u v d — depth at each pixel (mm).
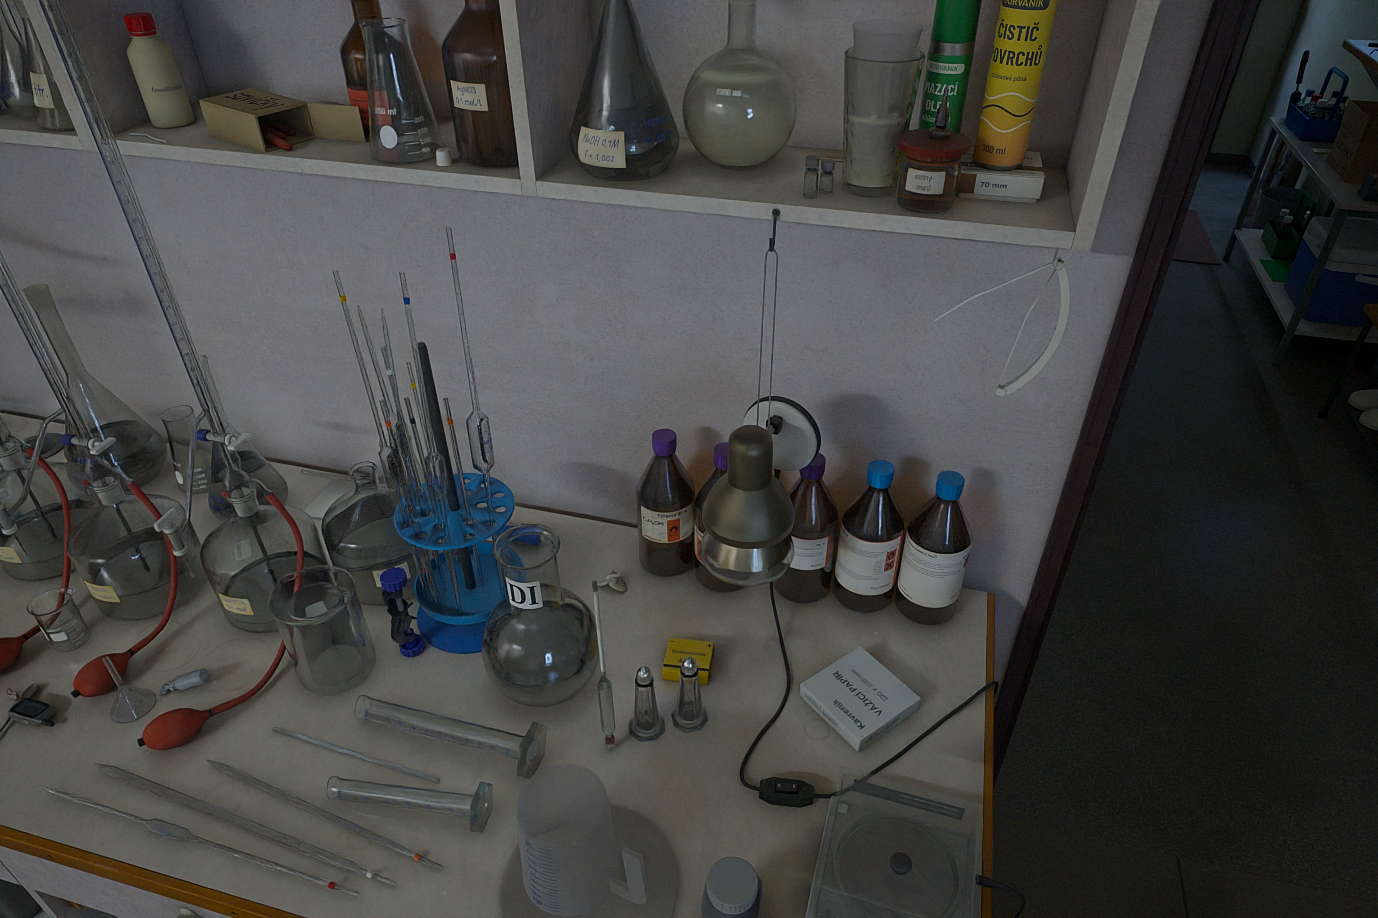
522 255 1295
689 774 1126
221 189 1372
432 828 1069
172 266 1491
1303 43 4825
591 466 1496
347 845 1052
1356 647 2354
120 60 1138
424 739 1170
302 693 1231
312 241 1383
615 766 1136
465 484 1281
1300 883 1844
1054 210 923
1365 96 3993
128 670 1266
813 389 1293
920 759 1143
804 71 1047
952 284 1147
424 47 1155
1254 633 2394
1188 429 3170
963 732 1176
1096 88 894
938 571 1258
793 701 1217
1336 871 1864
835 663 1239
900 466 1329
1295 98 4217
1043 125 1012
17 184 1479
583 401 1421
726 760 1143
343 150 1090
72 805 1096
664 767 1135
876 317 1202
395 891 1007
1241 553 2648
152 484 1611
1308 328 3434
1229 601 2490
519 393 1447
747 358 1293
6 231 1547
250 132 1080
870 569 1290
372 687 1239
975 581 1417
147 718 1199
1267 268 3864
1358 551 2654
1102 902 1812
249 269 1449
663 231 1213
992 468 1289
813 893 944
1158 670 2293
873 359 1239
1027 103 896
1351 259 3309
